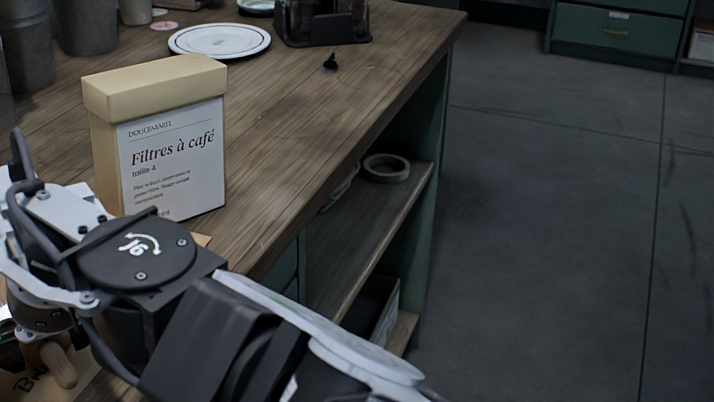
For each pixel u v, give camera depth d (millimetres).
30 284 405
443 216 2463
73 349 643
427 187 1672
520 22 4064
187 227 809
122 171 732
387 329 1759
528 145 2906
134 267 403
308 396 363
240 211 838
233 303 383
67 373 581
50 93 1096
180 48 1220
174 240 425
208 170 806
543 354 1920
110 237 422
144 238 424
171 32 1327
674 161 2831
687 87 3460
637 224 2450
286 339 388
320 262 1318
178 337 390
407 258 1791
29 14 1038
